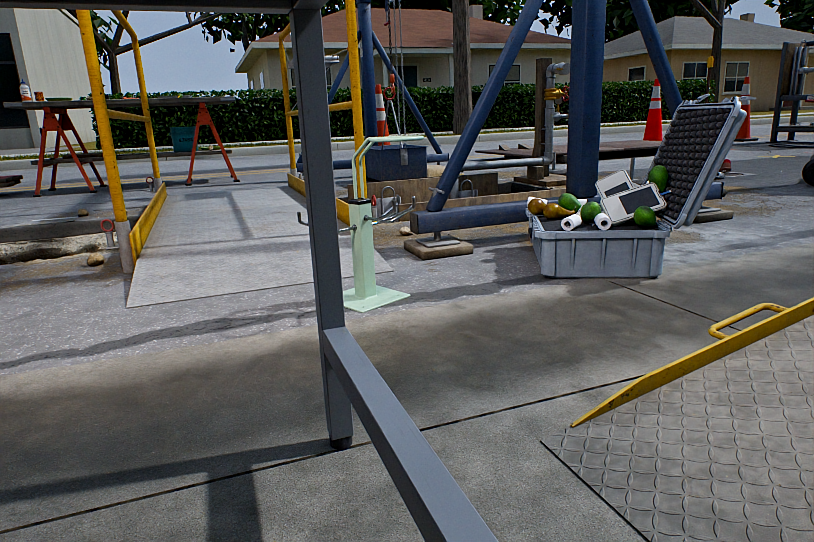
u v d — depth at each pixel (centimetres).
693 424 87.6
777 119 749.4
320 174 80.4
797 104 755.8
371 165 470.7
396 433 57.0
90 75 194.0
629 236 173.6
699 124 180.9
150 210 277.1
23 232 331.7
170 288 183.3
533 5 212.2
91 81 194.5
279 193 384.6
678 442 84.7
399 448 54.4
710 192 265.0
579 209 202.5
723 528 69.1
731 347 102.6
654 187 185.3
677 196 180.8
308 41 75.5
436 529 43.9
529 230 203.0
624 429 90.1
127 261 211.6
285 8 73.7
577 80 228.5
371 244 165.7
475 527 43.6
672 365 98.2
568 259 179.4
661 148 209.5
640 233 172.9
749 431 83.5
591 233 174.9
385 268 200.6
